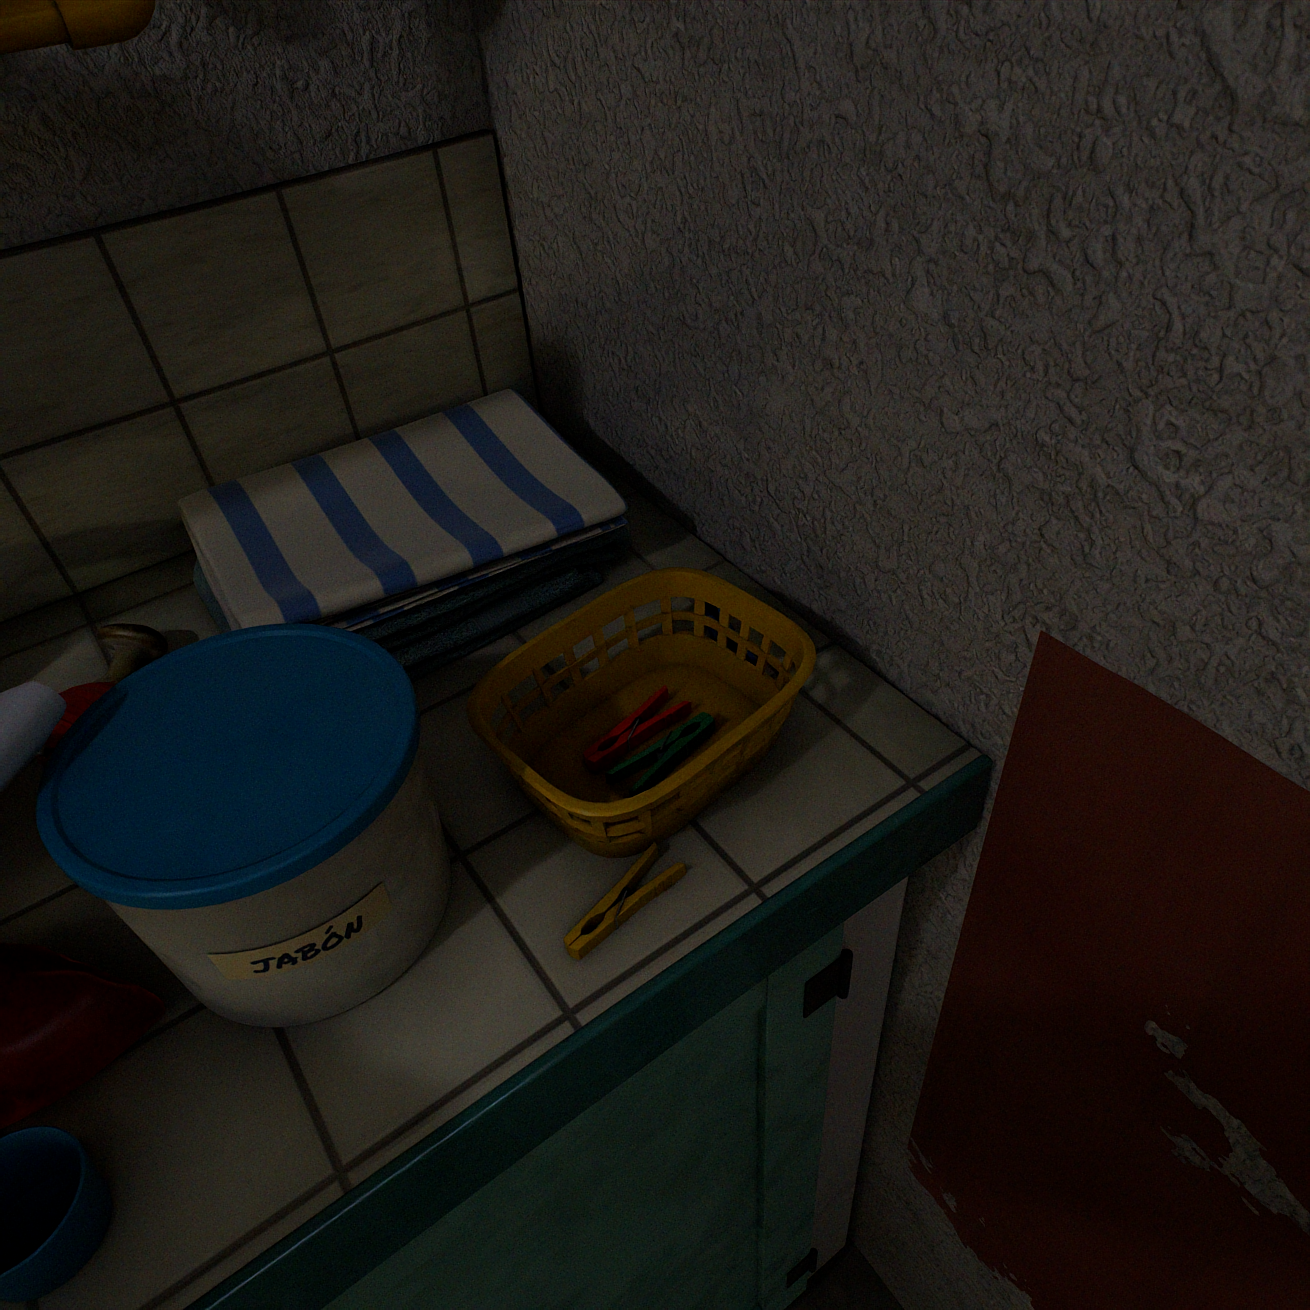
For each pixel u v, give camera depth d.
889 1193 1.011
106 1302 0.396
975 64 0.387
